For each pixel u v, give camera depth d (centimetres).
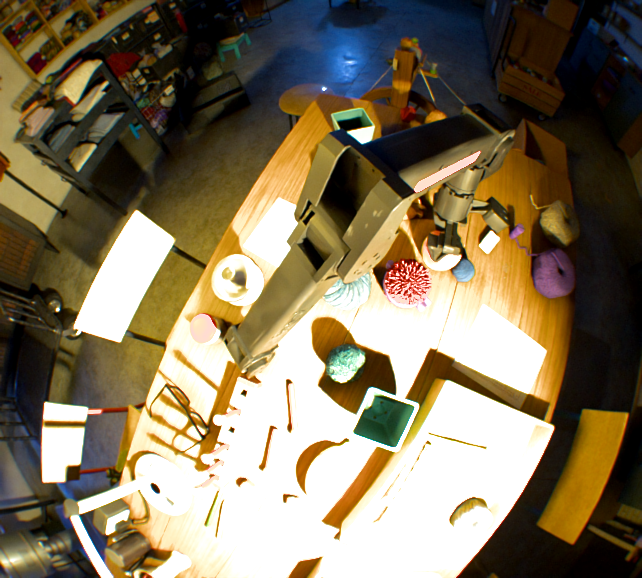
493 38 162.6
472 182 31.6
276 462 42.0
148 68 183.2
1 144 104.0
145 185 178.0
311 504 37.7
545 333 41.5
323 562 29.6
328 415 44.3
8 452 101.9
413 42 74.1
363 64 195.2
